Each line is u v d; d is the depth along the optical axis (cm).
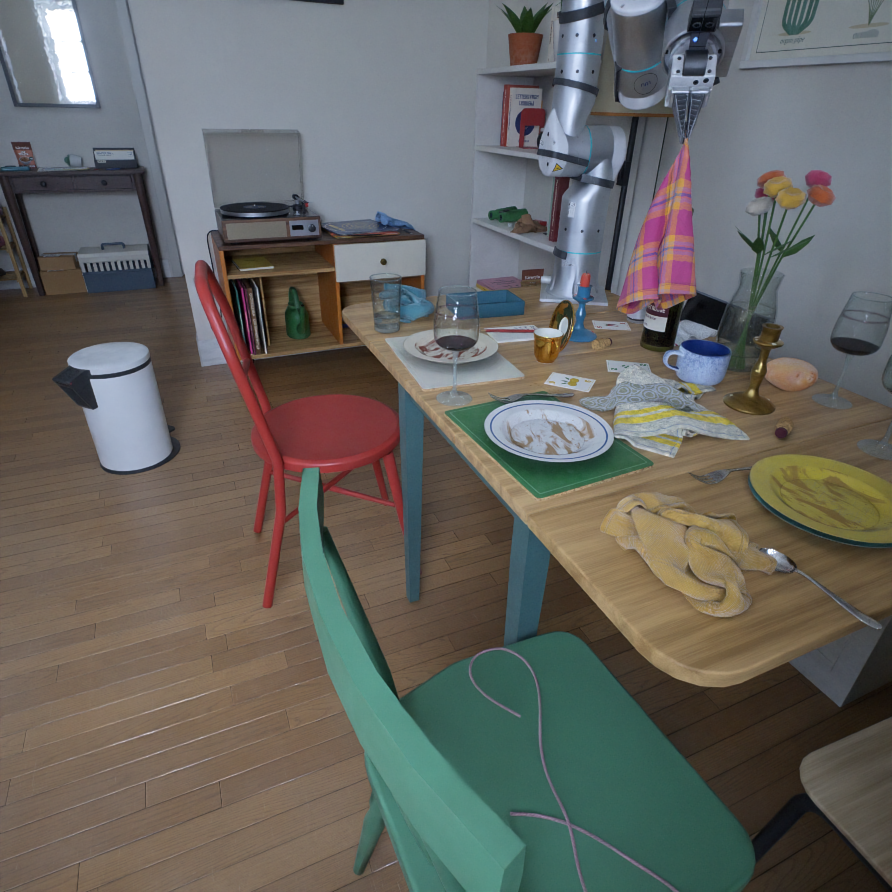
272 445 138.8
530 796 74.5
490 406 103.6
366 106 282.8
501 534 192.4
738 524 69.9
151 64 243.0
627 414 98.8
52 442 237.5
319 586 48.7
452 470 225.7
